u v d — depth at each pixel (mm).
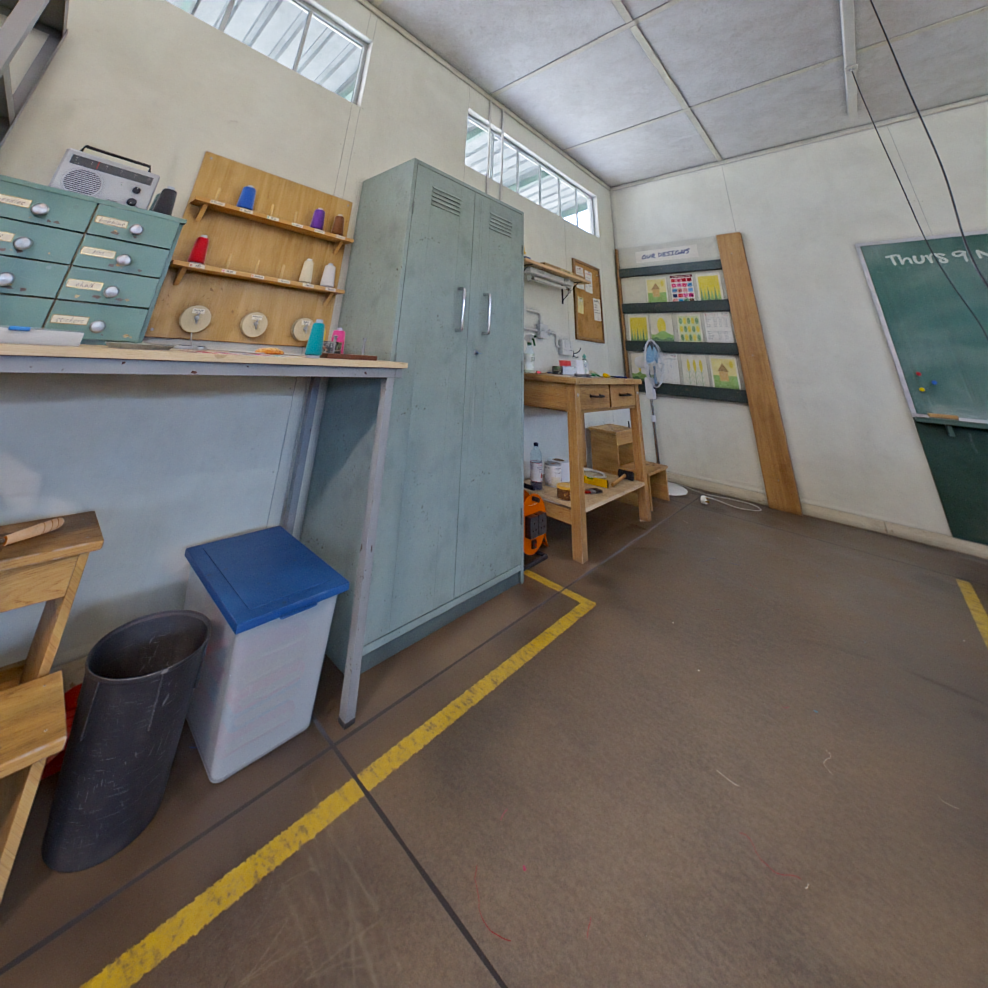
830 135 3471
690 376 3620
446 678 1207
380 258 1777
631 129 3602
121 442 1252
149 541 1249
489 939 670
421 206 1806
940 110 3046
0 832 697
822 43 2560
